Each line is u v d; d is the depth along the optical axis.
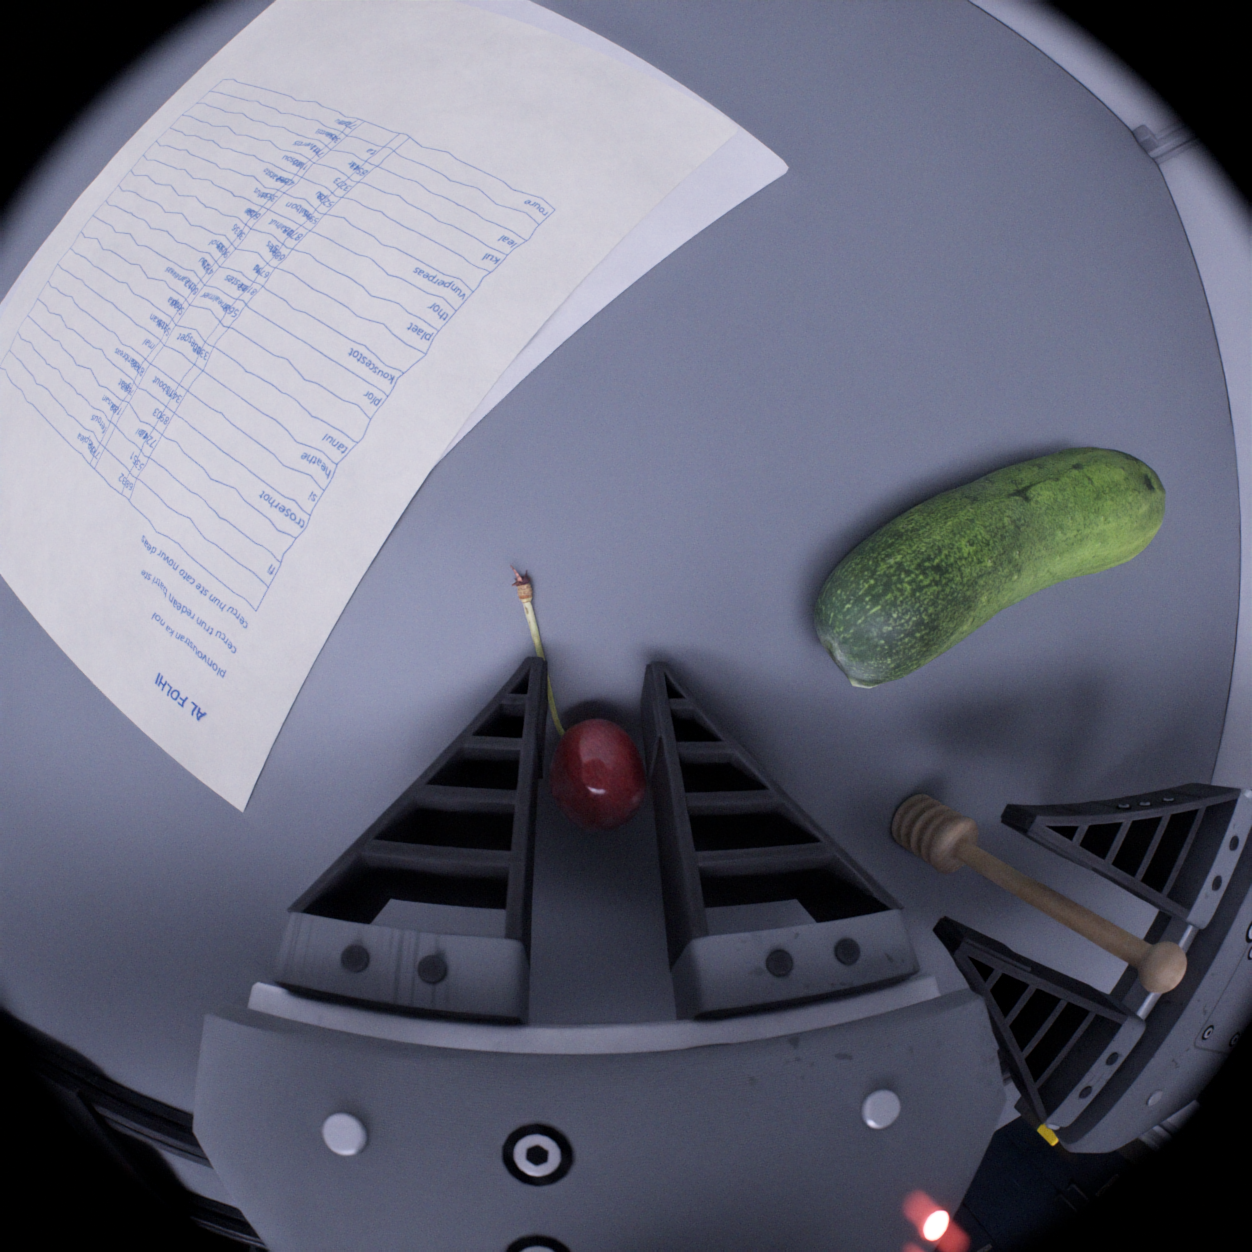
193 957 0.120
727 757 0.106
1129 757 0.193
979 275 0.152
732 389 0.138
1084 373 0.167
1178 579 0.193
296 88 0.099
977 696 0.163
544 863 0.140
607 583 0.136
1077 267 0.165
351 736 0.127
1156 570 0.187
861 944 0.070
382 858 0.077
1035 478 0.122
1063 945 0.200
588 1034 0.062
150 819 0.116
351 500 0.121
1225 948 0.061
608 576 0.136
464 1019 0.062
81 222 0.086
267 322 0.111
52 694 0.105
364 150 0.109
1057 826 0.097
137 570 0.110
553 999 0.144
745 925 0.154
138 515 0.109
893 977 0.066
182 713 0.116
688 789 0.112
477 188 0.118
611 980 0.147
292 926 0.062
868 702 0.154
